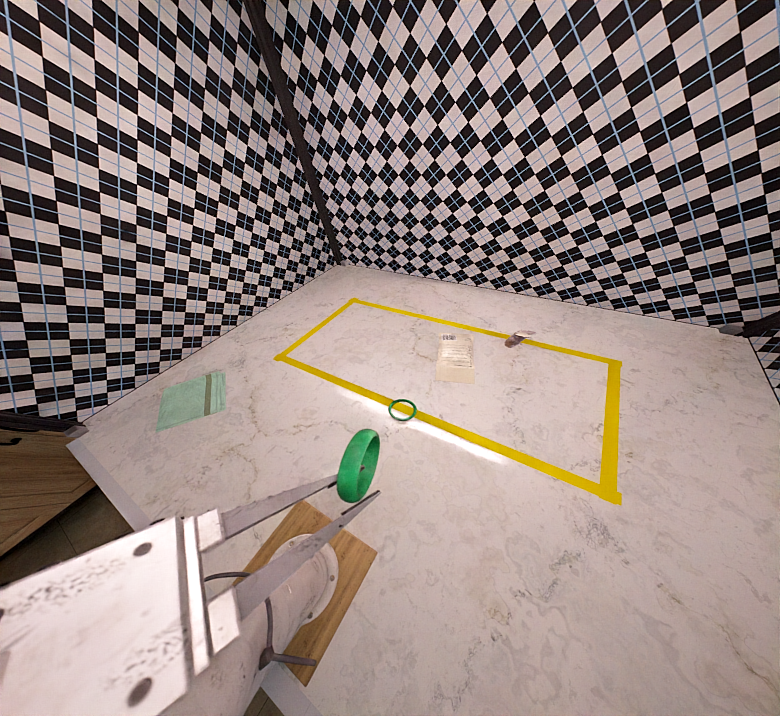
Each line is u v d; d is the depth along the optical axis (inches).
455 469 18.58
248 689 6.88
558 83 17.21
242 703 6.53
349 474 6.44
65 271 19.19
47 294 18.99
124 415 24.98
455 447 19.77
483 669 11.91
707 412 20.08
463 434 20.49
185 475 20.01
